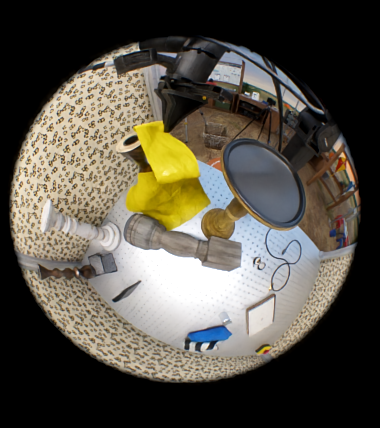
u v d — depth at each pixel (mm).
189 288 306
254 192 93
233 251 265
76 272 220
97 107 129
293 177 100
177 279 319
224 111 2290
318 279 172
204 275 320
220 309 266
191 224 383
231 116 2150
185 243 277
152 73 126
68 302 102
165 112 122
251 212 82
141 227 279
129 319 247
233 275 312
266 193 92
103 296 279
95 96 94
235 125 1931
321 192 1243
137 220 293
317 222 1023
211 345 153
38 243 94
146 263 340
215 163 1465
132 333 184
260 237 350
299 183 91
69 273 181
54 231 172
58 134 79
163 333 226
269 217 84
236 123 1979
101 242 330
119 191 415
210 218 338
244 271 312
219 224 280
